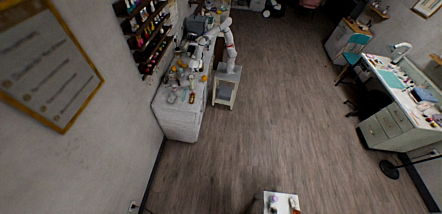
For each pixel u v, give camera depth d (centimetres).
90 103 74.1
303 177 185.0
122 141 106.7
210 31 138.4
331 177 185.9
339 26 317.9
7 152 43.3
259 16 463.0
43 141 53.7
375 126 196.2
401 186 181.1
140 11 93.5
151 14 107.3
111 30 80.4
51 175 58.0
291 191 174.8
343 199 170.6
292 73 305.1
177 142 205.5
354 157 203.2
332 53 332.4
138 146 131.9
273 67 312.7
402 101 171.4
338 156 203.3
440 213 154.3
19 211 47.8
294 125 230.9
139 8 86.6
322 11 536.2
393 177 185.1
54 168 59.0
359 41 272.0
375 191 176.8
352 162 198.7
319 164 195.7
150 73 116.2
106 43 78.5
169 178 177.5
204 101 205.5
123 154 109.8
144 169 150.0
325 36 415.2
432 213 160.7
